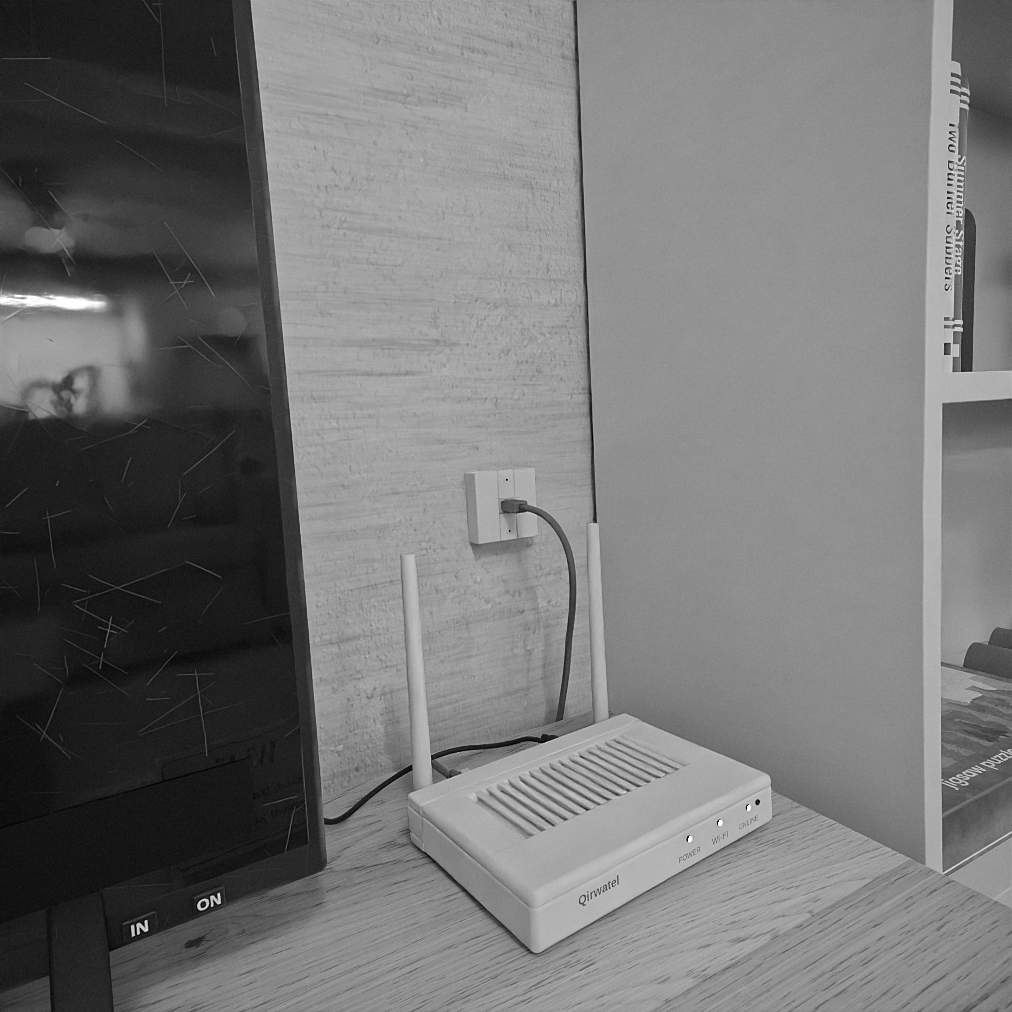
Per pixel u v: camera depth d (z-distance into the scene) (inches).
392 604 23.45
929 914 14.40
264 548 12.05
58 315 10.42
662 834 15.24
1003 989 12.59
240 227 11.56
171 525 11.32
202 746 11.76
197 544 11.52
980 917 14.28
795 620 19.90
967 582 38.77
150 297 10.98
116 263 10.73
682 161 21.68
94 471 10.75
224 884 12.11
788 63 18.47
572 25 25.52
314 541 22.02
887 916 14.38
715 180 20.71
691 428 22.41
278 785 12.43
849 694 18.76
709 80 20.58
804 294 18.67
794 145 18.52
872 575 17.87
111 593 10.97
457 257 23.84
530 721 26.50
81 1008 10.24
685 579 23.30
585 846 14.77
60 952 10.56
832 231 17.87
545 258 25.57
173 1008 13.11
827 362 18.31
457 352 24.06
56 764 10.76
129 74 10.69
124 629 11.08
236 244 11.54
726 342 20.93
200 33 11.12
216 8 11.21
